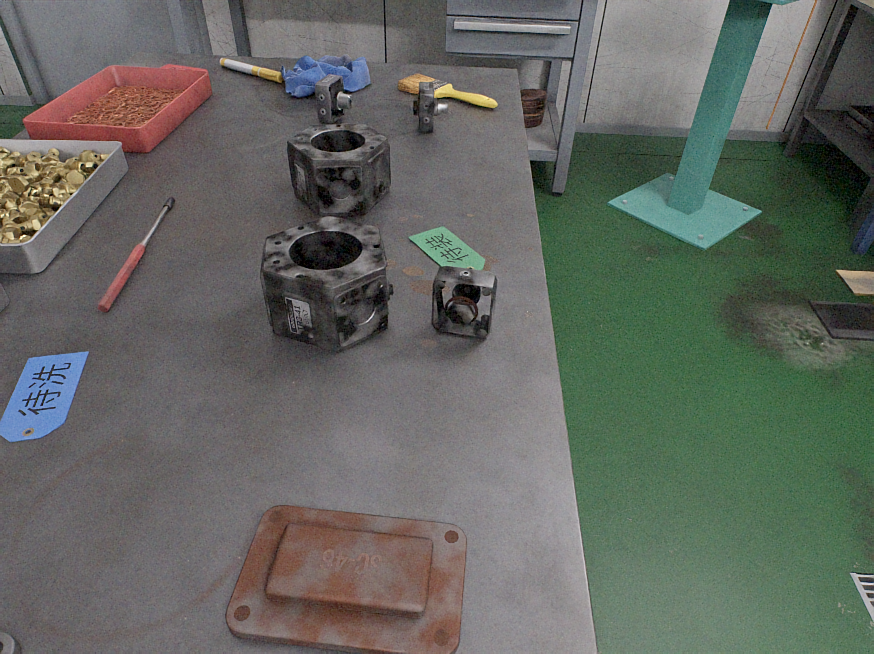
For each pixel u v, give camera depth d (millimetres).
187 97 875
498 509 395
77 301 549
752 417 1591
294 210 685
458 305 495
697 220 2355
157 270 589
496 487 408
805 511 1376
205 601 344
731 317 1914
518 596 351
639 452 1492
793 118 2924
